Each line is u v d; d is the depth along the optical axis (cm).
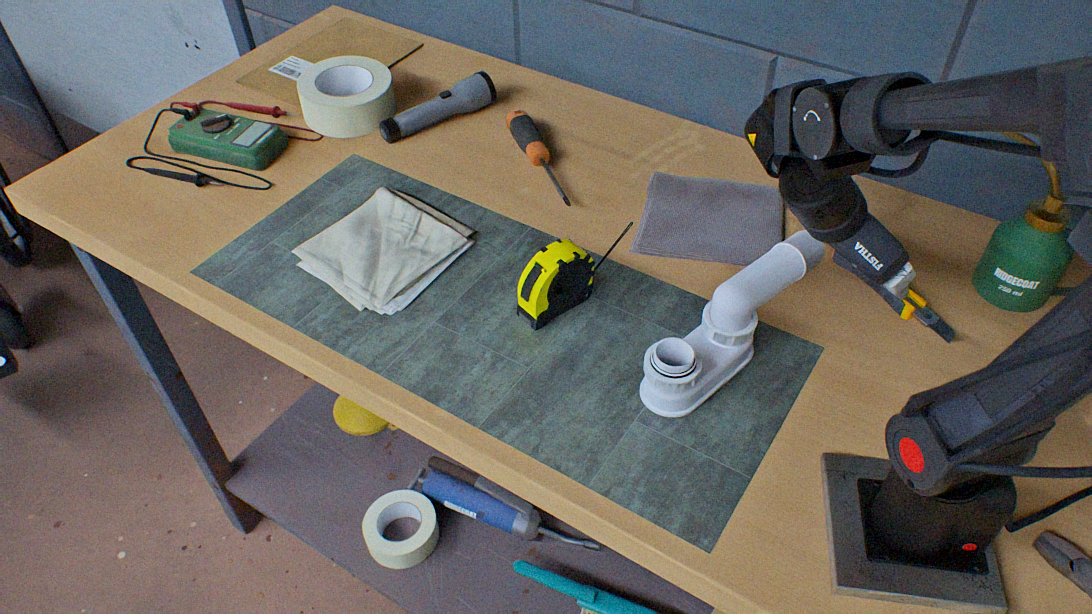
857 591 65.9
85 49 203.5
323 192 104.5
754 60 105.3
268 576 162.6
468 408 80.3
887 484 66.2
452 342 86.4
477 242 97.5
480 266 94.6
